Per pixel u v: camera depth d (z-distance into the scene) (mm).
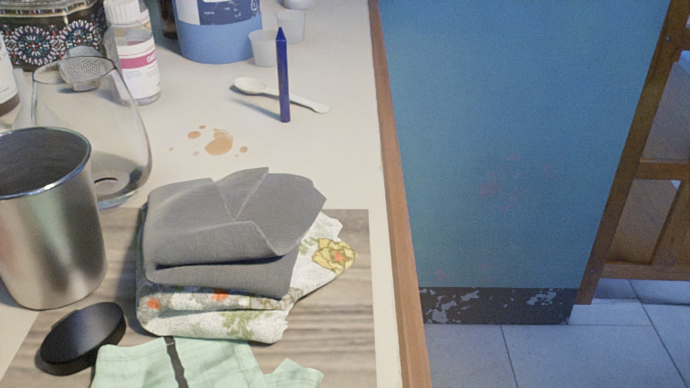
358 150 576
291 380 338
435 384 1434
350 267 438
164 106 651
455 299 1539
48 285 388
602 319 1605
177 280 363
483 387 1427
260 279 368
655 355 1506
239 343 378
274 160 561
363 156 567
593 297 1629
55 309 404
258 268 376
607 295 1678
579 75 1182
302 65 743
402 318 399
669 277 1574
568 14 1113
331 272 419
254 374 350
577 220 1389
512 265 1470
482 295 1530
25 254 368
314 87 691
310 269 413
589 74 1181
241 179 463
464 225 1400
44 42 696
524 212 1377
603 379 1447
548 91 1202
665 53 1229
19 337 385
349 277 430
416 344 381
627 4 1101
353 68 735
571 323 1593
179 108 647
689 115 1596
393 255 454
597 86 1195
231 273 368
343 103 658
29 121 623
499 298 1535
